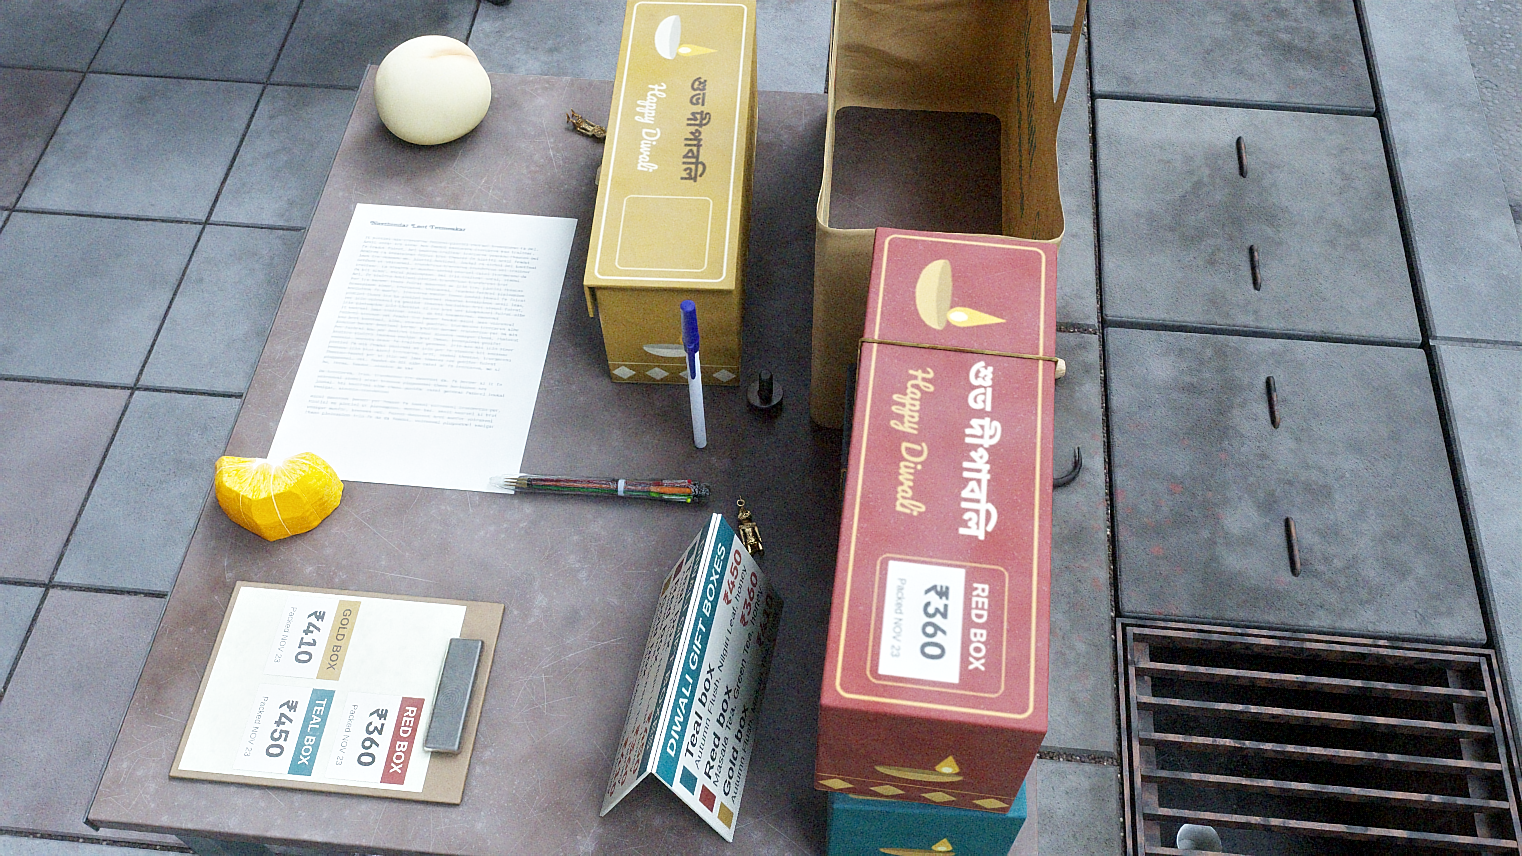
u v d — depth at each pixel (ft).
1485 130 6.737
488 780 2.494
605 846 2.426
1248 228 6.424
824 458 2.874
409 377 2.994
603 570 2.731
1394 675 5.788
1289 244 6.368
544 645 2.641
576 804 2.468
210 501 2.825
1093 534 5.518
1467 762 4.987
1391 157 6.655
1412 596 5.359
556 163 3.353
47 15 7.317
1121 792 4.947
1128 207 6.502
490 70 7.048
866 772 2.003
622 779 2.353
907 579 1.900
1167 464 5.704
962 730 1.808
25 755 5.035
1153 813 4.891
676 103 2.947
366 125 3.430
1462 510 5.592
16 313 6.187
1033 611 1.872
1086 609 5.334
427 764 2.497
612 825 2.446
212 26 7.254
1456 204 6.470
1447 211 6.446
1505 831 4.912
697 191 2.804
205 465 5.727
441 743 2.493
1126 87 6.950
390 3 7.353
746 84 2.978
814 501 2.816
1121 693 5.140
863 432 2.036
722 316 2.760
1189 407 5.862
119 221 6.494
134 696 2.589
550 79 3.518
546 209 3.269
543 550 2.757
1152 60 7.060
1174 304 6.175
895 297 2.179
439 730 2.506
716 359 2.889
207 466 5.724
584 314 3.091
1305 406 5.861
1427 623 5.295
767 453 2.882
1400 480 5.653
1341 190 6.554
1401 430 5.790
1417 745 5.511
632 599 2.695
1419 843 4.879
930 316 2.157
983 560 1.916
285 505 2.704
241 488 2.692
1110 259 6.324
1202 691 6.307
